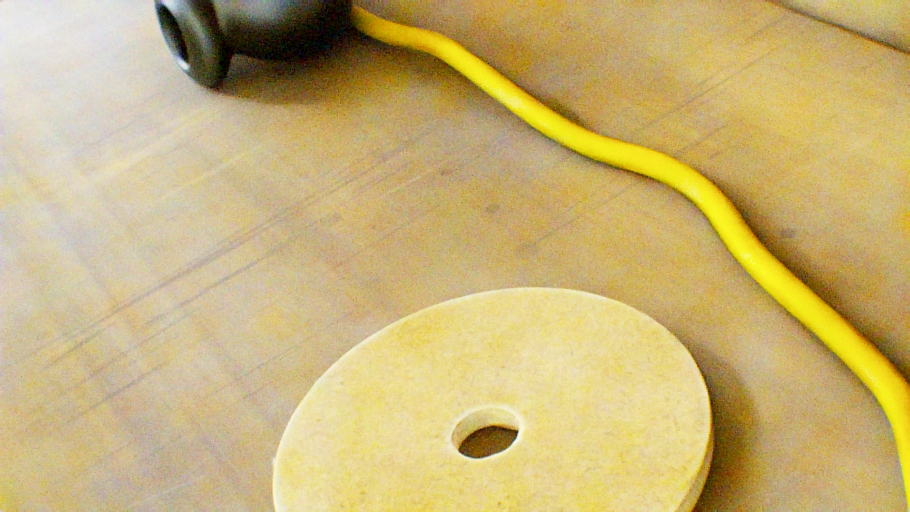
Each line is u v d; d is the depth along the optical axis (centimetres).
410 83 45.4
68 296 40.5
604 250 36.3
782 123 38.8
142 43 52.4
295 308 37.5
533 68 44.3
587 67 43.6
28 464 35.1
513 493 29.6
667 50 43.2
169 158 45.3
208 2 45.8
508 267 36.7
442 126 42.9
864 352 30.3
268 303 38.0
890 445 29.1
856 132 37.7
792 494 28.7
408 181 41.0
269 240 40.3
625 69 42.9
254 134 45.2
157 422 35.2
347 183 41.7
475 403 32.1
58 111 49.8
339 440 32.2
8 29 56.4
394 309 36.5
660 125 40.1
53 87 51.3
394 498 30.4
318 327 36.6
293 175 42.7
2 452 35.7
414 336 34.4
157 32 52.9
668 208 37.0
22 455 35.5
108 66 51.6
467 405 32.1
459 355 33.5
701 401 30.4
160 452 34.3
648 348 32.1
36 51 54.1
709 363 32.2
